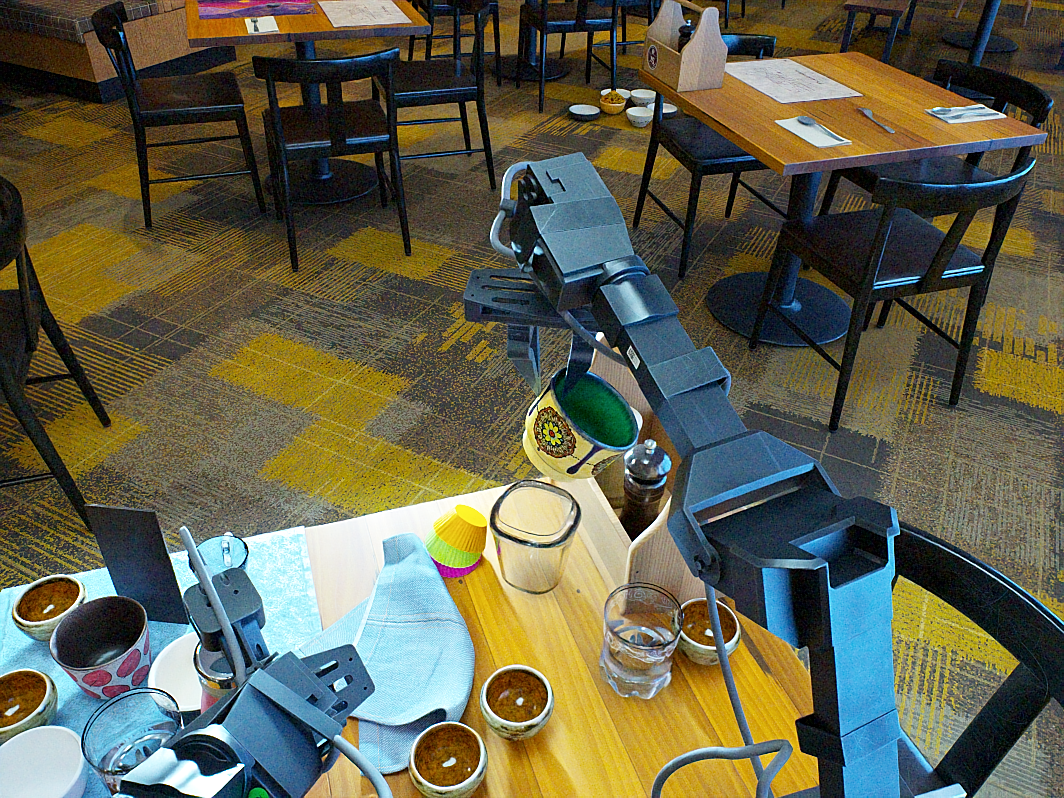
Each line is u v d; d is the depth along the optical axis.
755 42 3.123
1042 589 1.982
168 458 2.273
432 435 2.379
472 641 0.935
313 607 0.962
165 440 2.332
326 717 0.500
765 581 0.439
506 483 2.228
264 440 2.343
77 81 4.536
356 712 0.852
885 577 0.447
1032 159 2.158
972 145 2.273
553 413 0.733
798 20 6.500
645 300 0.566
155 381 2.550
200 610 0.607
